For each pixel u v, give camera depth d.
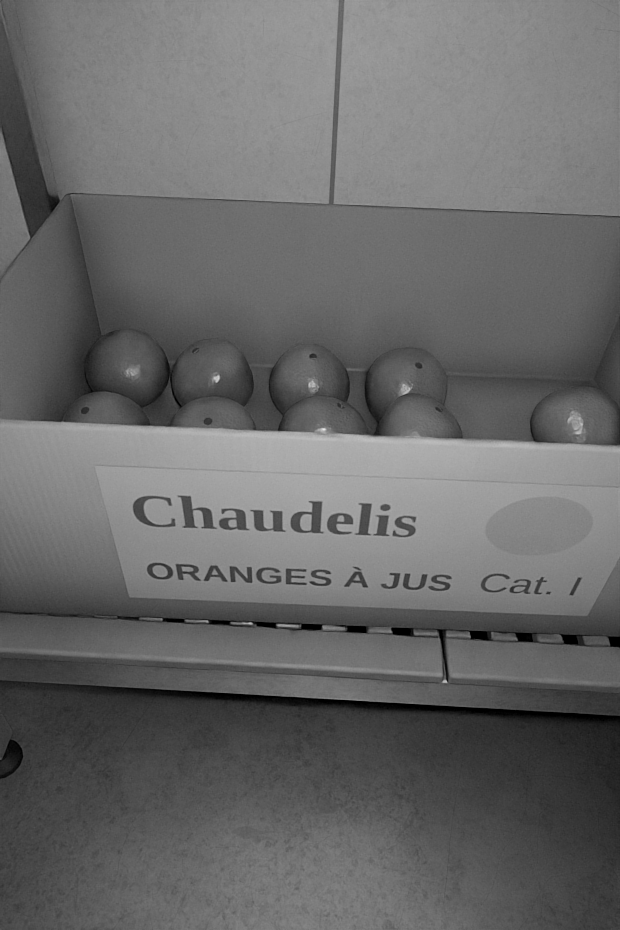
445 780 0.572
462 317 0.618
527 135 0.559
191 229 0.567
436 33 0.512
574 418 0.521
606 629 0.444
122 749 0.583
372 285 0.598
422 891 0.511
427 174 0.584
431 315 0.617
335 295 0.606
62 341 0.545
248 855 0.525
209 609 0.440
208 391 0.552
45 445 0.343
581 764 0.586
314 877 0.516
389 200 0.601
